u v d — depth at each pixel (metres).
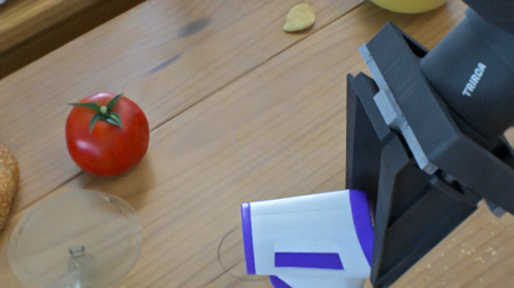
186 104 0.770
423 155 0.420
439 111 0.423
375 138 0.498
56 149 0.741
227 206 0.689
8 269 0.657
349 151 0.508
